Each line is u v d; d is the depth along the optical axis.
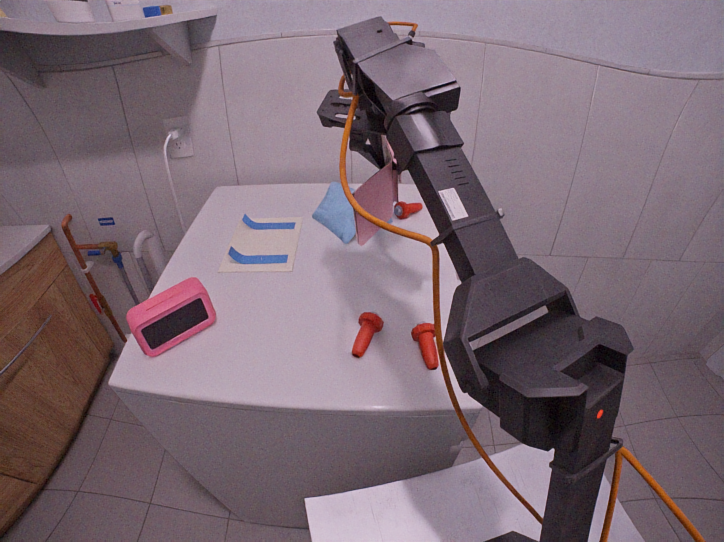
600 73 0.743
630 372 1.460
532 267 0.254
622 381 0.192
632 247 1.090
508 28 0.706
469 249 0.252
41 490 1.041
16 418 0.911
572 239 1.080
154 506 1.036
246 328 0.578
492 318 0.233
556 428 0.199
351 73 0.361
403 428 0.515
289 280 0.662
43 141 0.853
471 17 0.697
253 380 0.506
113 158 0.906
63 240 1.093
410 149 0.268
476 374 0.220
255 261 0.695
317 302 0.622
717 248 1.076
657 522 0.981
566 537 0.221
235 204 0.858
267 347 0.551
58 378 1.073
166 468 1.152
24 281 0.944
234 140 0.898
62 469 1.094
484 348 0.240
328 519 0.474
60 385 1.079
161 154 0.911
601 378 0.198
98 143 0.871
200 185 0.980
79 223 1.048
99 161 0.908
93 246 1.054
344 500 0.498
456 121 0.865
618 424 1.270
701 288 1.212
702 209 0.973
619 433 1.239
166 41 0.624
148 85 0.781
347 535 0.456
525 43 0.725
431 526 0.465
